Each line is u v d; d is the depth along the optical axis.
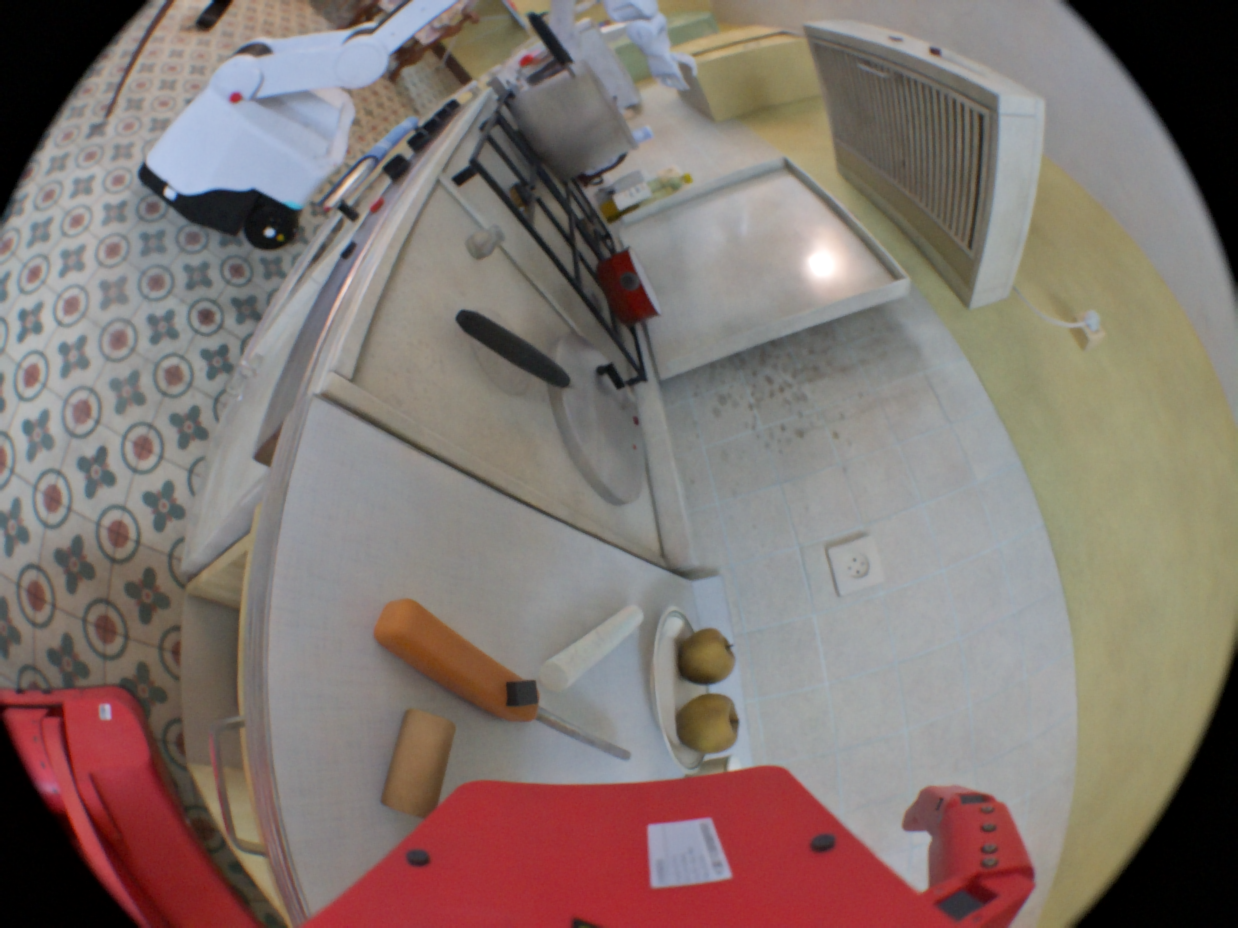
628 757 0.260
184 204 0.475
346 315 0.213
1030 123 0.175
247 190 0.589
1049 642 0.313
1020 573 0.384
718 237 0.811
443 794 0.135
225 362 0.706
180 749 0.330
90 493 0.316
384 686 0.138
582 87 0.490
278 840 0.064
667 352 0.751
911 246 0.652
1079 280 0.394
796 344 0.714
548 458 0.399
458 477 0.228
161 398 0.521
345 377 0.194
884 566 0.510
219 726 0.109
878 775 0.386
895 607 0.479
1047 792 0.192
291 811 0.074
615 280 0.640
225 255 0.697
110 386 0.380
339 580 0.138
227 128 0.402
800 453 0.639
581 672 0.241
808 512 0.599
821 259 0.666
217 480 0.385
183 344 0.583
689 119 1.286
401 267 0.267
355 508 0.157
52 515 0.205
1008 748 0.285
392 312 0.249
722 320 0.720
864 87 0.451
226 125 0.394
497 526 0.248
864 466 0.578
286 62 0.382
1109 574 0.269
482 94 0.561
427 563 0.187
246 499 0.266
